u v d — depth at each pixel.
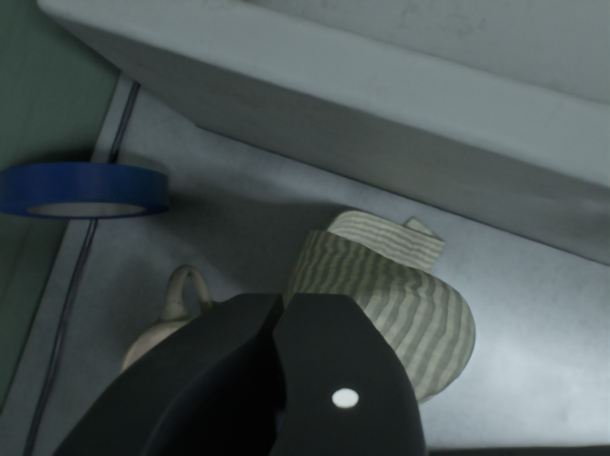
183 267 0.371
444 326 0.160
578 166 0.186
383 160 0.284
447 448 0.384
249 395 0.121
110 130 0.449
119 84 0.451
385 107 0.199
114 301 0.438
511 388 0.379
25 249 0.426
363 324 0.120
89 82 0.433
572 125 0.186
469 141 0.195
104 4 0.222
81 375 0.438
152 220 0.437
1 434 0.447
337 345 0.111
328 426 0.087
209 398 0.108
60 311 0.446
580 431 0.369
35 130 0.393
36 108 0.386
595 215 0.234
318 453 0.082
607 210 0.218
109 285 0.440
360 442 0.083
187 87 0.281
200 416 0.106
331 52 0.204
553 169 0.190
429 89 0.196
